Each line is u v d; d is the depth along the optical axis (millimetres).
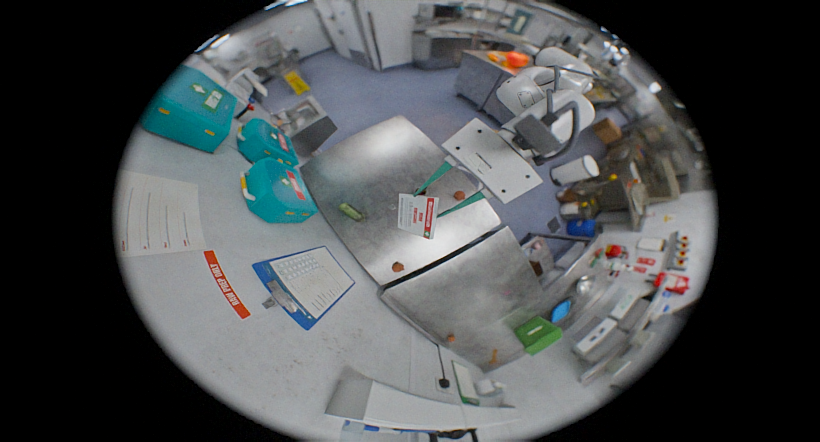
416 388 201
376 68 1604
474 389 286
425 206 277
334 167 663
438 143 1573
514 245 616
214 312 70
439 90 1622
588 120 80
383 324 449
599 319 334
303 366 113
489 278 610
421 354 413
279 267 277
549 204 1537
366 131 672
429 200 267
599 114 1657
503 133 148
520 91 120
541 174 1555
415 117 1593
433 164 661
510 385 307
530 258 1312
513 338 598
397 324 516
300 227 479
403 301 607
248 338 87
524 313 608
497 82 929
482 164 179
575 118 61
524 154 146
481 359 589
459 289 609
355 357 224
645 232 502
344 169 662
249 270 198
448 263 615
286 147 476
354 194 657
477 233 647
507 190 183
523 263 612
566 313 567
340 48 1350
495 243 617
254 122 283
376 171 661
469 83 1189
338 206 655
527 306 611
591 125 1619
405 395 114
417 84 1632
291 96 1659
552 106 88
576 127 67
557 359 332
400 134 670
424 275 613
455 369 414
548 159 125
